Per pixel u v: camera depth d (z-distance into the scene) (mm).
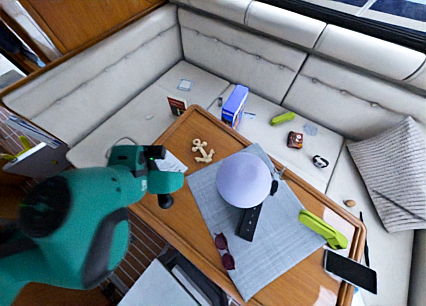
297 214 688
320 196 713
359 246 626
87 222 217
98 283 237
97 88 1072
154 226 651
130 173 317
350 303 549
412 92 837
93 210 221
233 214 686
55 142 1221
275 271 597
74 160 1069
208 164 791
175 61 1543
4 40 1744
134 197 319
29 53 2005
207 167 781
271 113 1261
